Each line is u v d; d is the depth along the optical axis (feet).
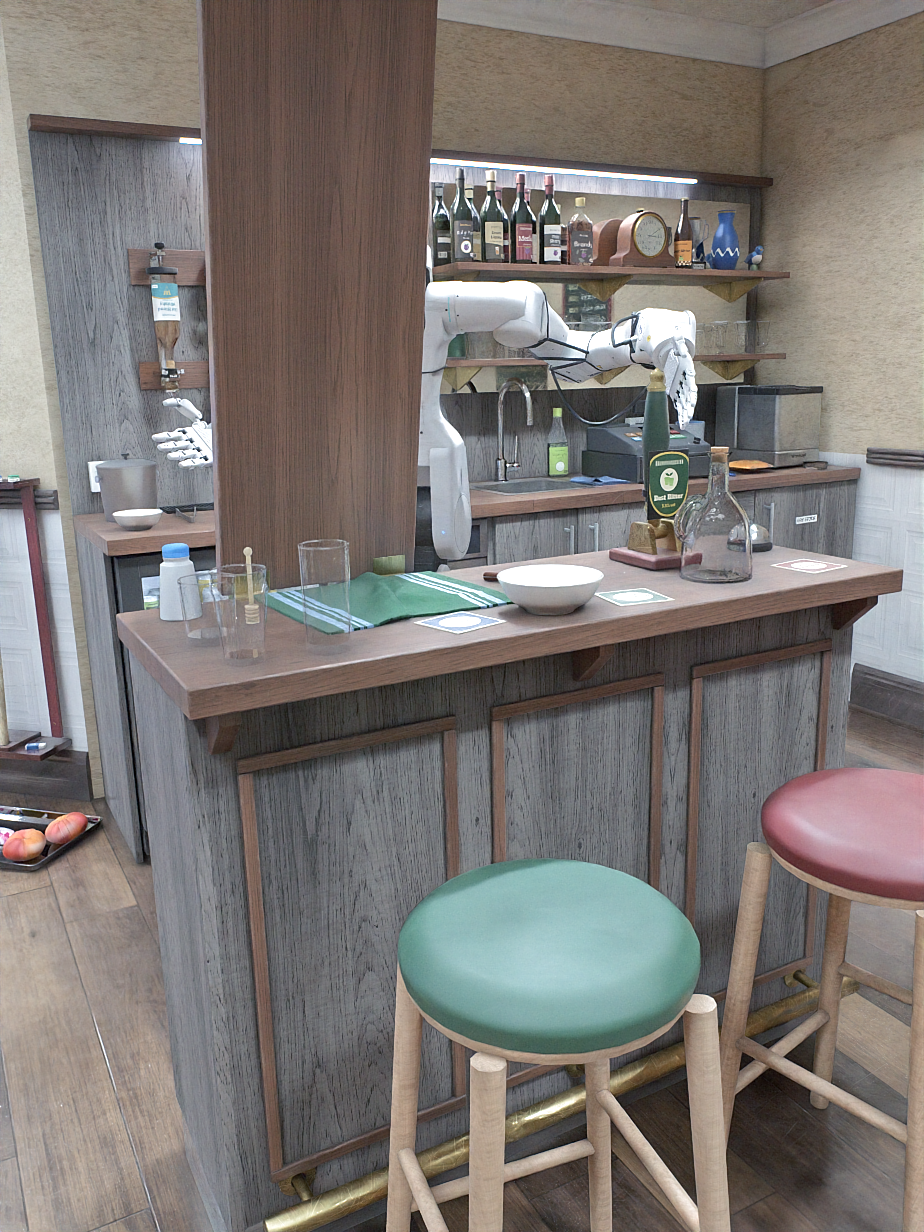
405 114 4.900
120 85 9.399
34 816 10.146
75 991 7.254
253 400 5.051
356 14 4.631
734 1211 5.232
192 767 4.204
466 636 4.482
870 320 11.961
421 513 7.036
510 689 4.898
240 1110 4.633
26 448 9.805
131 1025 6.857
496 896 3.981
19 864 9.011
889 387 11.853
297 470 5.298
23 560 10.121
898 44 11.170
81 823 9.536
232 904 4.413
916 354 11.483
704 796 5.674
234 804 4.326
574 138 11.756
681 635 5.359
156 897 5.396
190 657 4.262
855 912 8.024
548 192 11.256
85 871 9.015
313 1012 4.718
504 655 4.494
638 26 11.755
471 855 4.979
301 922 4.595
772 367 13.393
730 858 5.875
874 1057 6.356
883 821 4.537
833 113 12.032
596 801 5.299
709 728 5.590
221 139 4.550
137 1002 7.107
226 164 4.597
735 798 5.797
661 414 5.789
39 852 9.242
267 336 4.969
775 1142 5.686
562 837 5.236
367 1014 4.866
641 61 11.983
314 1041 4.752
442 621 4.738
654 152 12.313
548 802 5.147
